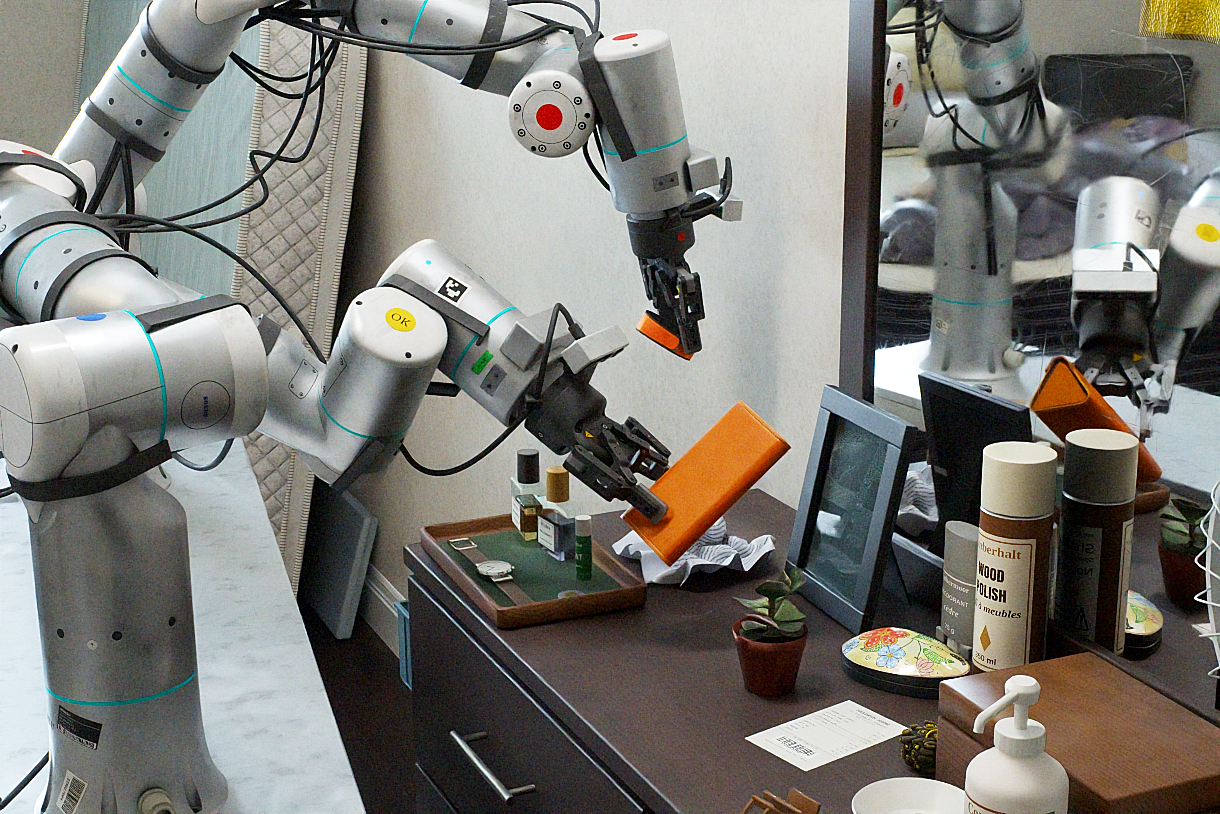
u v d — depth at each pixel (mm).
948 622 1766
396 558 3757
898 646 1694
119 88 2125
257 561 2120
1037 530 1629
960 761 1471
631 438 1816
